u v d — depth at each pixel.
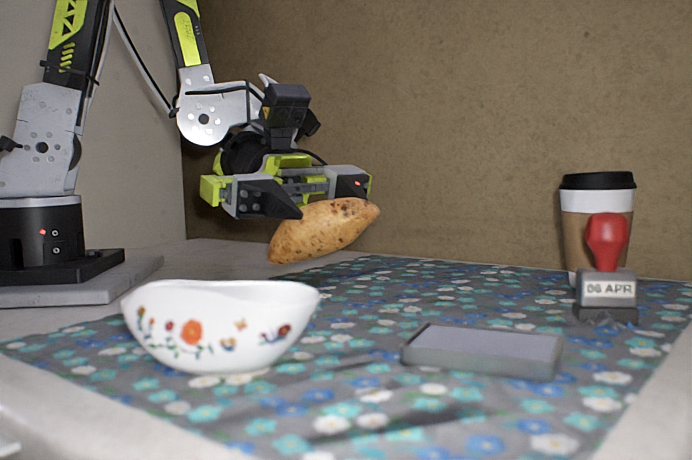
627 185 0.511
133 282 0.619
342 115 0.962
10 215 0.586
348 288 0.579
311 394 0.317
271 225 1.093
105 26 0.667
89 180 0.918
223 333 0.321
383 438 0.264
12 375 0.362
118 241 0.962
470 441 0.259
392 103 0.901
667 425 0.273
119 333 0.443
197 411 0.299
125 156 0.964
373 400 0.306
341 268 0.693
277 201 0.541
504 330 0.386
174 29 0.619
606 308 0.423
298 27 1.000
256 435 0.271
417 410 0.292
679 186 0.675
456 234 0.858
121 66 0.950
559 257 0.769
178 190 1.048
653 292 0.529
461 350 0.348
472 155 0.828
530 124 0.773
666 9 0.663
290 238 0.544
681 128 0.667
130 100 0.966
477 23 0.803
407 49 0.875
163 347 0.332
